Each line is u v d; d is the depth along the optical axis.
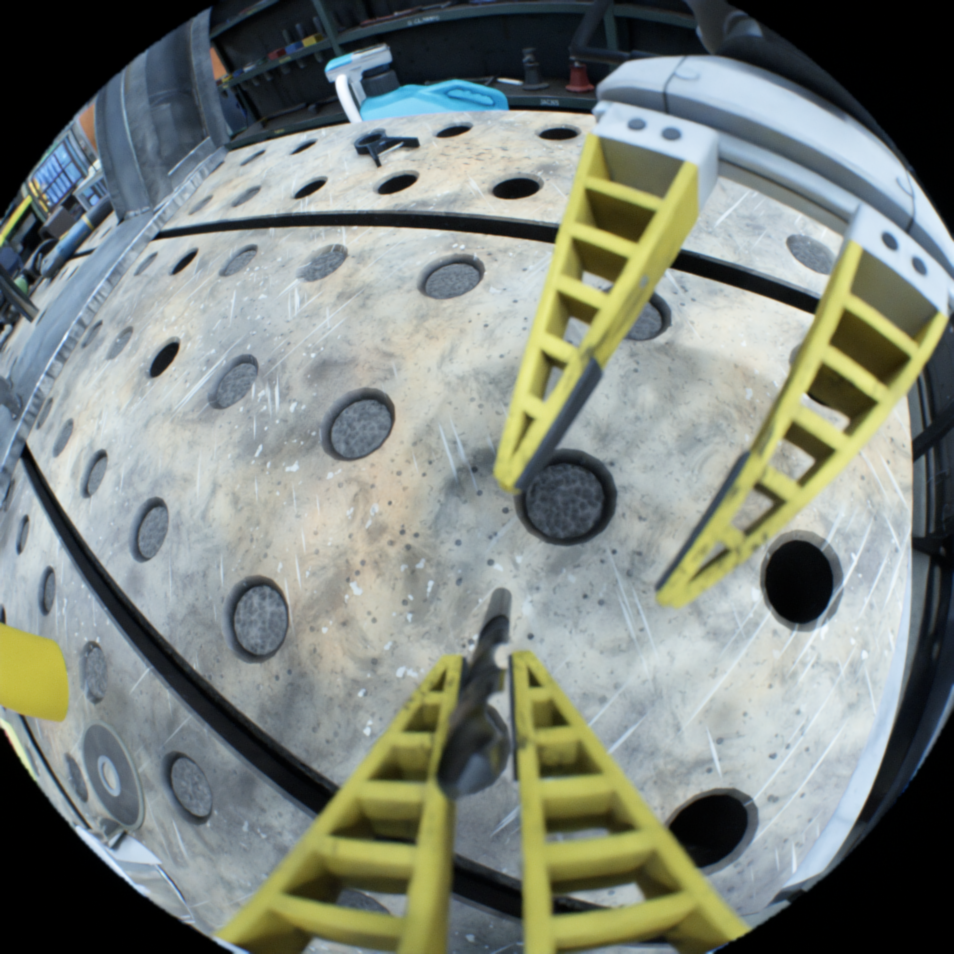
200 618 0.216
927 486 0.750
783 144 0.054
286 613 0.211
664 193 0.077
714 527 0.062
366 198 0.358
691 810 0.186
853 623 0.146
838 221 0.057
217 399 0.291
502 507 0.208
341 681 0.188
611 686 0.165
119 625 0.229
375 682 0.185
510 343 0.247
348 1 0.926
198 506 0.248
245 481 0.247
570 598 0.184
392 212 0.339
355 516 0.222
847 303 0.050
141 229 0.472
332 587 0.208
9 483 0.351
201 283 0.368
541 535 0.201
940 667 0.498
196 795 0.175
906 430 0.172
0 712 0.216
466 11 0.791
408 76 1.301
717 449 0.196
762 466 0.058
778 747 0.135
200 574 0.228
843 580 0.156
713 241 0.254
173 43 0.311
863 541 0.159
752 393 0.204
